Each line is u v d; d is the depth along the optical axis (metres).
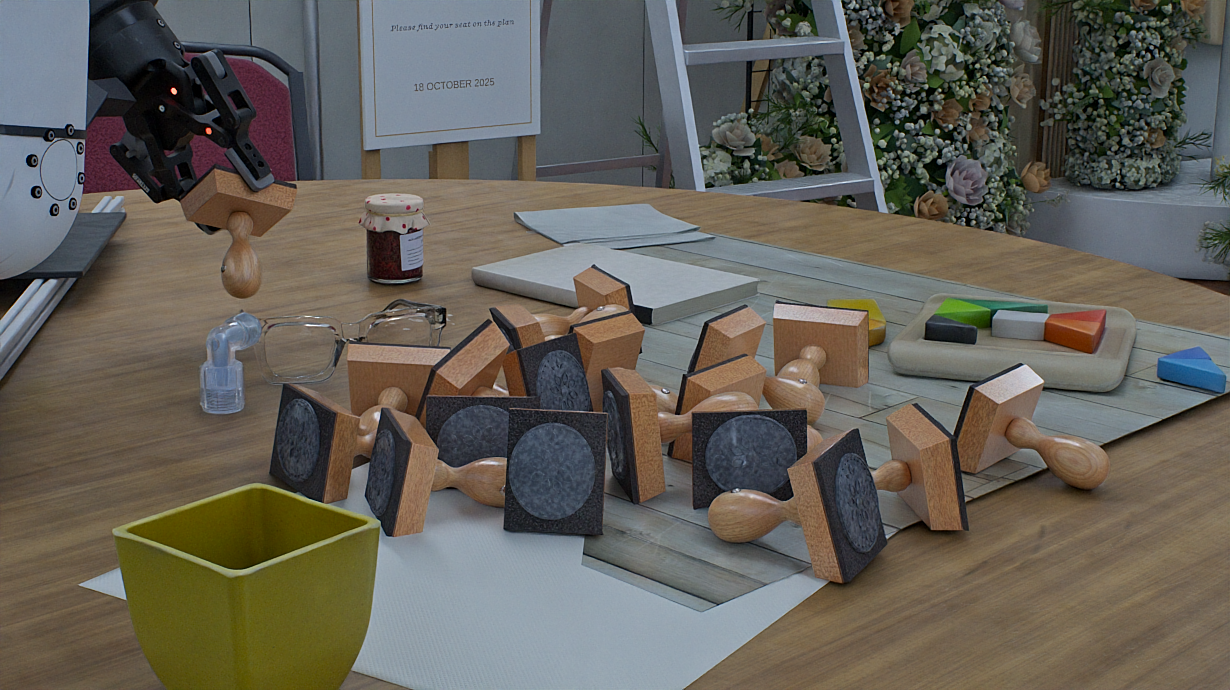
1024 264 1.795
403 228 1.647
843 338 1.362
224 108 1.394
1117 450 1.256
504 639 0.945
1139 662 0.934
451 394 1.170
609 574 1.029
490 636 0.948
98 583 1.004
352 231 1.880
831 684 0.903
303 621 0.825
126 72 1.401
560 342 1.235
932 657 0.935
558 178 5.351
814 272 1.733
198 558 0.804
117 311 1.558
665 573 1.031
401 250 1.655
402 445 1.068
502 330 1.299
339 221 1.926
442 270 1.724
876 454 1.230
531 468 1.082
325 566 0.827
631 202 2.054
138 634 0.848
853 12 4.407
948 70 4.504
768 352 1.468
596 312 1.319
